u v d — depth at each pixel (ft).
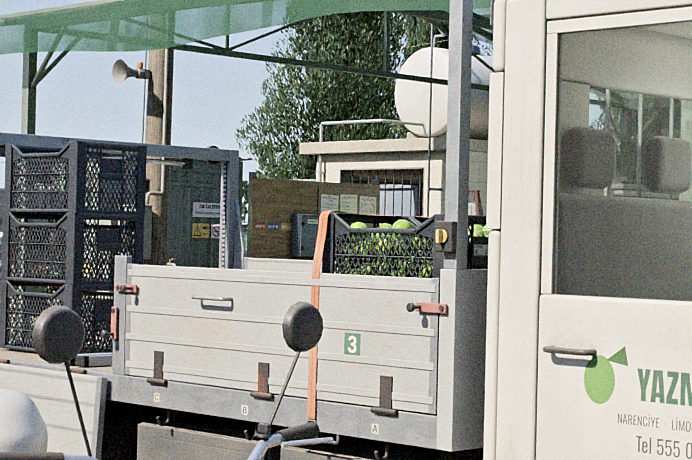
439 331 14.946
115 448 19.416
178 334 17.748
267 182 42.713
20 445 10.354
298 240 43.169
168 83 42.859
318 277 16.134
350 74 77.815
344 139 78.718
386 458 15.626
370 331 15.601
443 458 15.687
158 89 42.750
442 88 52.655
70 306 20.692
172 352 17.818
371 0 28.369
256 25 30.707
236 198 26.556
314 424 10.107
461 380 14.898
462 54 14.851
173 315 17.819
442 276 14.934
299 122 81.753
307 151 54.082
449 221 14.770
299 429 9.943
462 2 14.845
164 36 32.792
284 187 43.166
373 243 16.109
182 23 32.306
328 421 16.001
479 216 15.439
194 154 25.921
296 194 43.493
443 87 52.624
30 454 8.515
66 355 8.482
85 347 22.096
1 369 20.052
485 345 15.146
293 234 43.318
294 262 25.446
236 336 17.038
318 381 16.113
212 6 31.641
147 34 33.227
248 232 42.453
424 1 27.597
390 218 17.012
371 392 15.554
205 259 68.501
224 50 42.122
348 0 28.772
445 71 52.657
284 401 16.476
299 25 80.097
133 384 18.324
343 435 17.072
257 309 16.805
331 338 15.992
